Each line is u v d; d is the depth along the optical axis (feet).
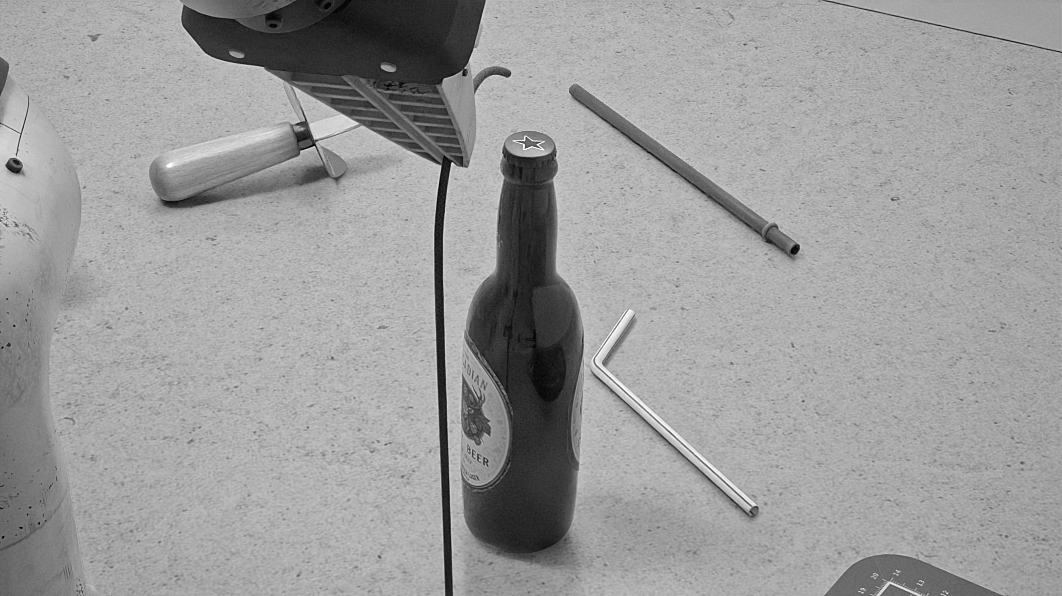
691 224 4.365
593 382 3.949
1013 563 3.555
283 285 4.199
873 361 3.996
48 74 4.862
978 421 3.854
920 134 4.640
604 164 4.548
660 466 3.757
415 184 4.489
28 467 2.651
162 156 4.397
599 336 4.062
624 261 4.260
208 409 3.890
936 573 3.526
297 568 3.553
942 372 3.969
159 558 3.574
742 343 4.042
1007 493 3.696
